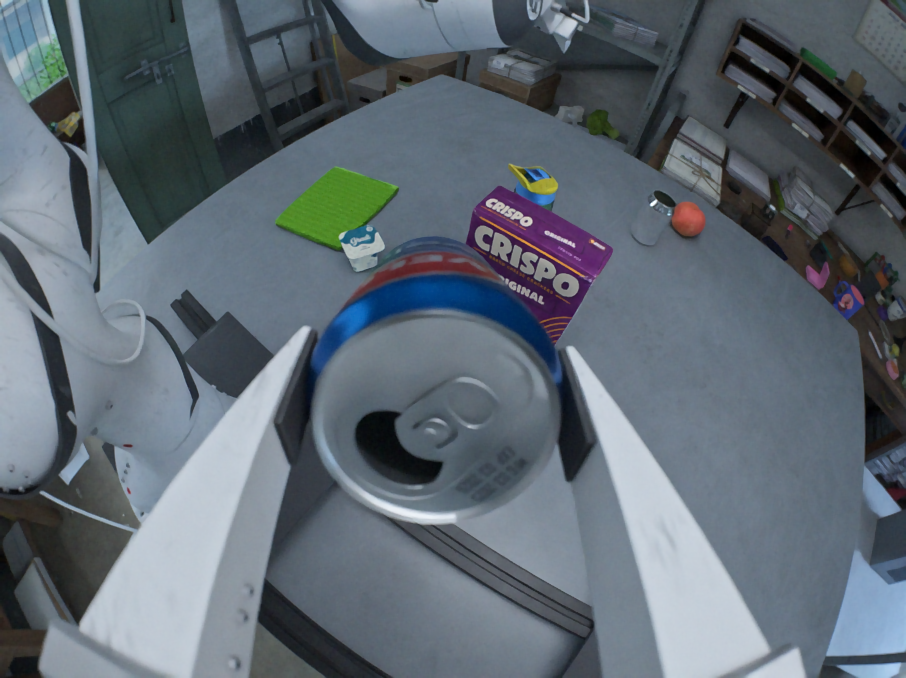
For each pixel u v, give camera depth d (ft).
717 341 2.148
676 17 3.677
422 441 0.276
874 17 1.535
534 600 1.224
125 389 0.616
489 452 0.288
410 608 1.271
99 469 3.433
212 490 0.183
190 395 0.942
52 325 0.343
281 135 4.924
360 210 2.283
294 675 2.758
